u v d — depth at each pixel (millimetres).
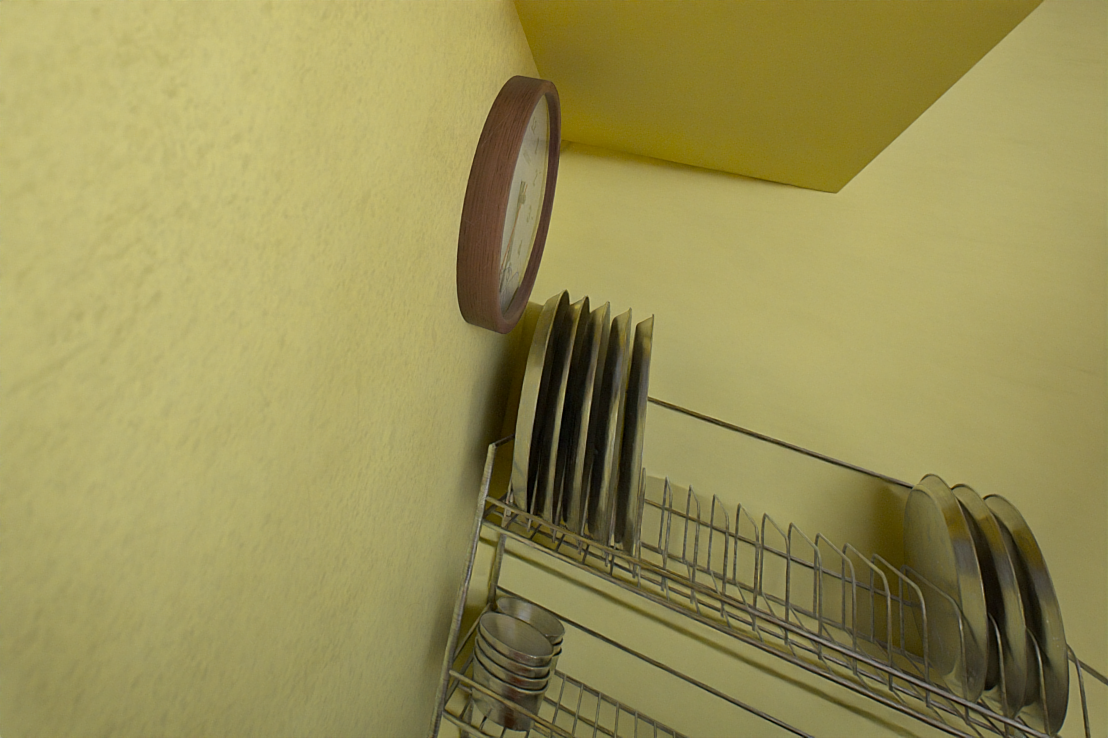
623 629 803
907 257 925
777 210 1000
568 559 675
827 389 872
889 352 875
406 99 471
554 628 791
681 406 905
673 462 875
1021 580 616
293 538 388
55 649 231
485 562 873
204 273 283
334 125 376
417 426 582
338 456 434
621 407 906
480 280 630
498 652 669
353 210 412
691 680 758
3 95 189
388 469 525
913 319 886
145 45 237
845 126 767
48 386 215
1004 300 871
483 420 828
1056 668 571
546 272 1043
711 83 767
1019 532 640
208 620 316
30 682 222
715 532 827
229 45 281
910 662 700
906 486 795
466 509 797
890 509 796
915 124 1012
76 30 210
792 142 858
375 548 519
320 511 418
